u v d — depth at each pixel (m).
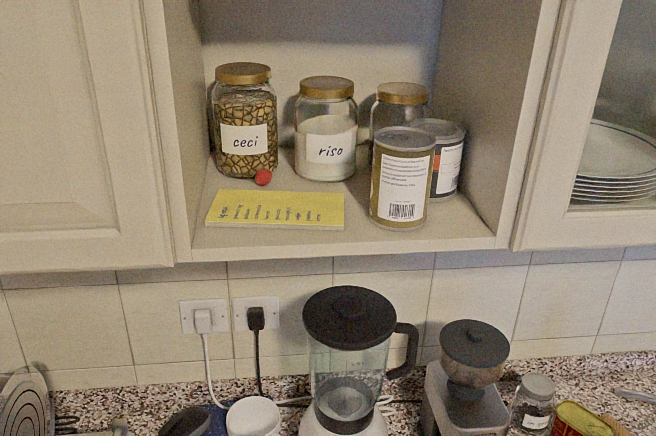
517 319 1.177
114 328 1.062
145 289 1.028
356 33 0.843
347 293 0.897
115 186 0.560
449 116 0.824
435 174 0.727
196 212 0.690
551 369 1.237
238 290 1.054
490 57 0.669
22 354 1.066
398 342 1.167
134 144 0.542
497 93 0.653
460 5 0.763
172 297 1.043
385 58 0.867
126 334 1.073
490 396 0.965
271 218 0.681
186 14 0.661
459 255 1.077
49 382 1.106
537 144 0.604
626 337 1.243
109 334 1.067
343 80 0.782
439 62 0.861
